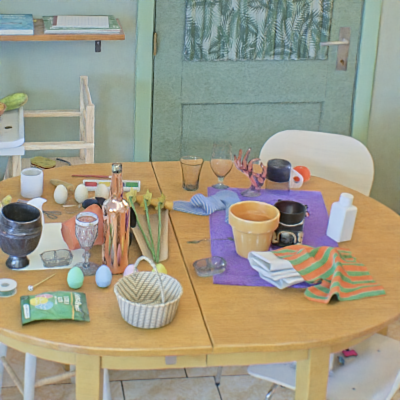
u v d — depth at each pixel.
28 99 4.091
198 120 4.222
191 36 4.068
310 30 4.131
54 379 3.210
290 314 2.638
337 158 3.743
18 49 4.019
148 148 4.212
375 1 4.114
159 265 2.740
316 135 3.759
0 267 2.831
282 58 4.158
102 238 2.794
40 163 3.787
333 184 3.428
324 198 3.319
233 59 4.123
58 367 3.674
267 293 2.734
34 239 2.774
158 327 2.555
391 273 2.861
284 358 2.609
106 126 4.168
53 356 2.588
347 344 2.681
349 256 2.921
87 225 2.744
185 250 2.950
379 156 4.360
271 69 4.175
